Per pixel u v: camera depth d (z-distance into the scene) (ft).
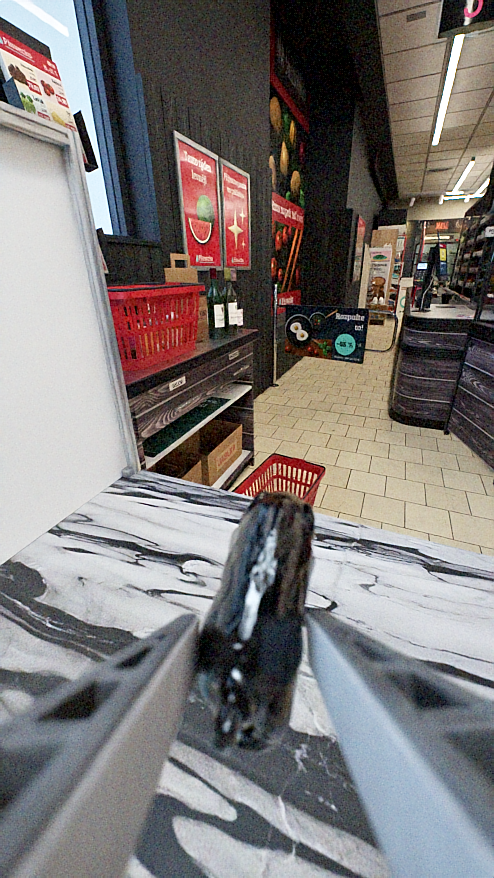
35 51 3.297
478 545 4.928
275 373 11.571
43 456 1.810
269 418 9.217
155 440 4.241
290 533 0.267
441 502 5.838
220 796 0.938
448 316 7.835
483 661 1.250
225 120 6.873
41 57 3.350
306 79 13.429
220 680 0.218
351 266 17.342
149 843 0.863
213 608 0.249
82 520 1.983
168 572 1.634
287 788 0.951
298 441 7.966
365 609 1.445
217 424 6.706
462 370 7.420
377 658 0.176
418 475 6.605
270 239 9.768
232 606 0.233
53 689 1.182
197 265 6.529
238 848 0.853
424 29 9.658
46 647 1.315
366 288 22.464
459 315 7.688
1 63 3.040
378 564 1.664
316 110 14.385
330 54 13.300
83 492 2.100
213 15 6.022
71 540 1.836
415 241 34.156
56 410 1.840
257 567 0.245
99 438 2.152
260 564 0.246
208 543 1.805
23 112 1.415
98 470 2.186
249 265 8.641
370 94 13.162
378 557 1.705
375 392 11.054
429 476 6.569
